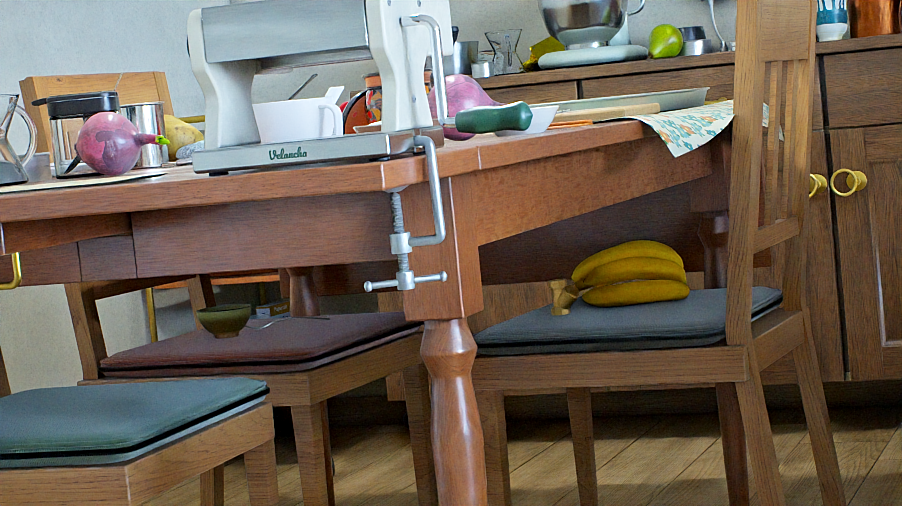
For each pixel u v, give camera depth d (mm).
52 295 4061
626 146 2602
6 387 2676
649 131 2468
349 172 1619
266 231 1983
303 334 2982
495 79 4234
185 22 4704
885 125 3970
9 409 2447
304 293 3379
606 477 3955
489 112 1648
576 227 3282
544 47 4494
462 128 1659
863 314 4026
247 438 2500
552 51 4497
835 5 4013
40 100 2249
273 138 2065
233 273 4330
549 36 4658
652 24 4568
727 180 3098
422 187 1896
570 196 2339
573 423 3190
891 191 3980
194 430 2365
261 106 2062
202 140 2586
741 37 2633
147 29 4523
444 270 1898
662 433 4394
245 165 1680
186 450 2331
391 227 1935
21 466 2242
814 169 4028
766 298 2946
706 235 3113
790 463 3910
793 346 2930
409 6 1699
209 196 1667
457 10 4732
